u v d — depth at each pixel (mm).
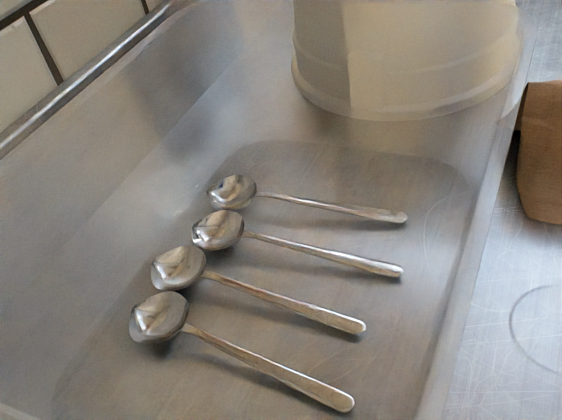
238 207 424
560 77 511
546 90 371
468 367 317
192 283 376
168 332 359
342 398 309
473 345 327
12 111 397
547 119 378
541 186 396
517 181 407
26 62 401
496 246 378
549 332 326
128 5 484
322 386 314
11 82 392
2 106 389
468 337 331
